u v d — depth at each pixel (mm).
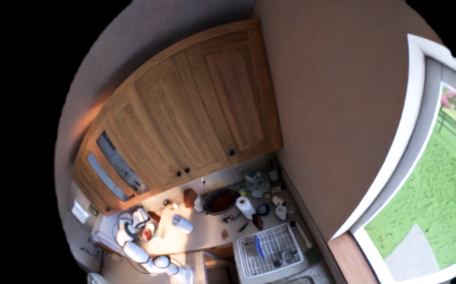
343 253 483
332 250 512
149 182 688
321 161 430
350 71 165
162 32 214
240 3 239
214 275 1136
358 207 298
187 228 984
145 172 631
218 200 1122
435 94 62
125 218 460
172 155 650
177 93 459
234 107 609
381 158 180
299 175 745
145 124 469
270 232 941
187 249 891
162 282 1147
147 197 756
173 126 552
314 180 548
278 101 625
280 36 297
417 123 139
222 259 1151
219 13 283
